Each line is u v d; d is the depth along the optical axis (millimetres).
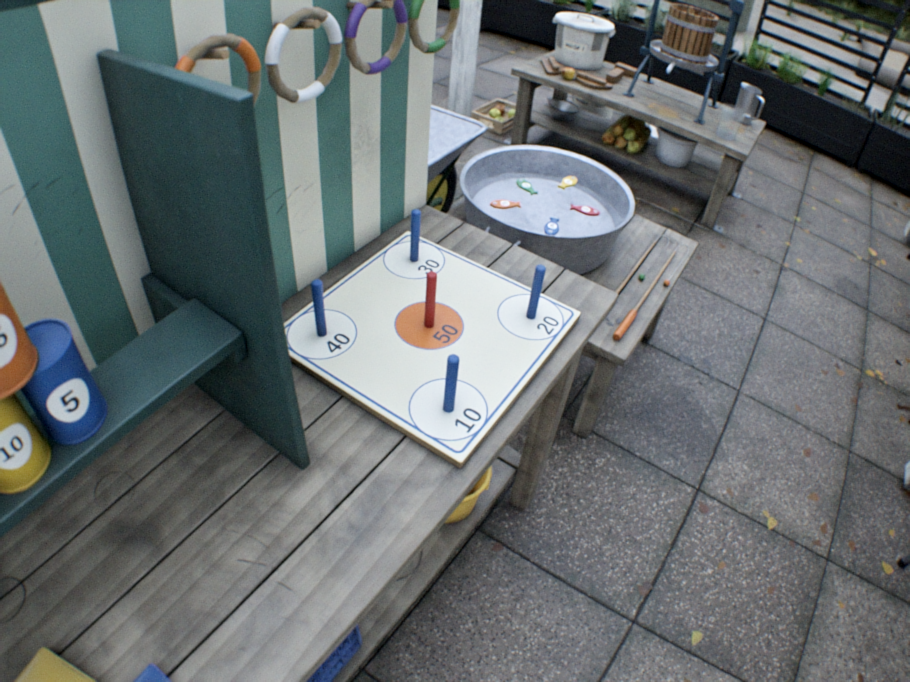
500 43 4709
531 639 1362
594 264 1738
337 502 786
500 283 1123
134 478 771
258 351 679
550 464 1758
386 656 1304
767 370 2118
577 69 3027
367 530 760
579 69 3029
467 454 842
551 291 1147
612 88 2848
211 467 803
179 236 647
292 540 737
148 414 590
